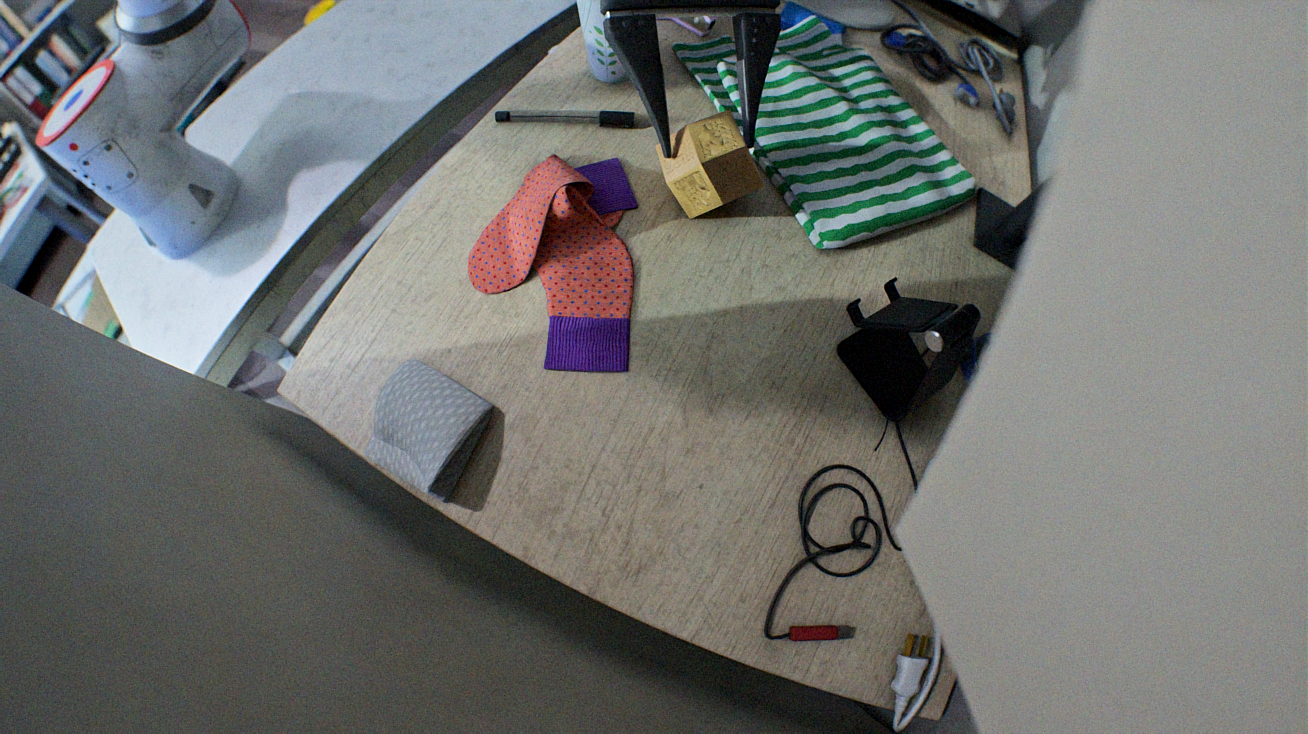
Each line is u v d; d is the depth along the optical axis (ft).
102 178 0.797
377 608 0.529
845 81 1.523
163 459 0.440
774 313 1.172
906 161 1.346
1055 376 0.215
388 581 0.636
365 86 1.566
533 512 0.947
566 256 1.164
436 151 4.250
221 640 0.262
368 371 1.017
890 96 1.490
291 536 0.550
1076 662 0.195
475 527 0.921
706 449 1.033
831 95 1.437
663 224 1.240
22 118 2.468
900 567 0.966
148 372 0.631
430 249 1.152
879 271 1.254
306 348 1.018
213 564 0.349
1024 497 0.252
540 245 1.174
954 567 0.351
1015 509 0.263
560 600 1.095
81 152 0.686
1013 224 1.282
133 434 0.419
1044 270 0.210
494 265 1.142
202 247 1.236
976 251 1.331
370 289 1.095
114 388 0.465
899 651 0.891
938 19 1.989
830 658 0.880
